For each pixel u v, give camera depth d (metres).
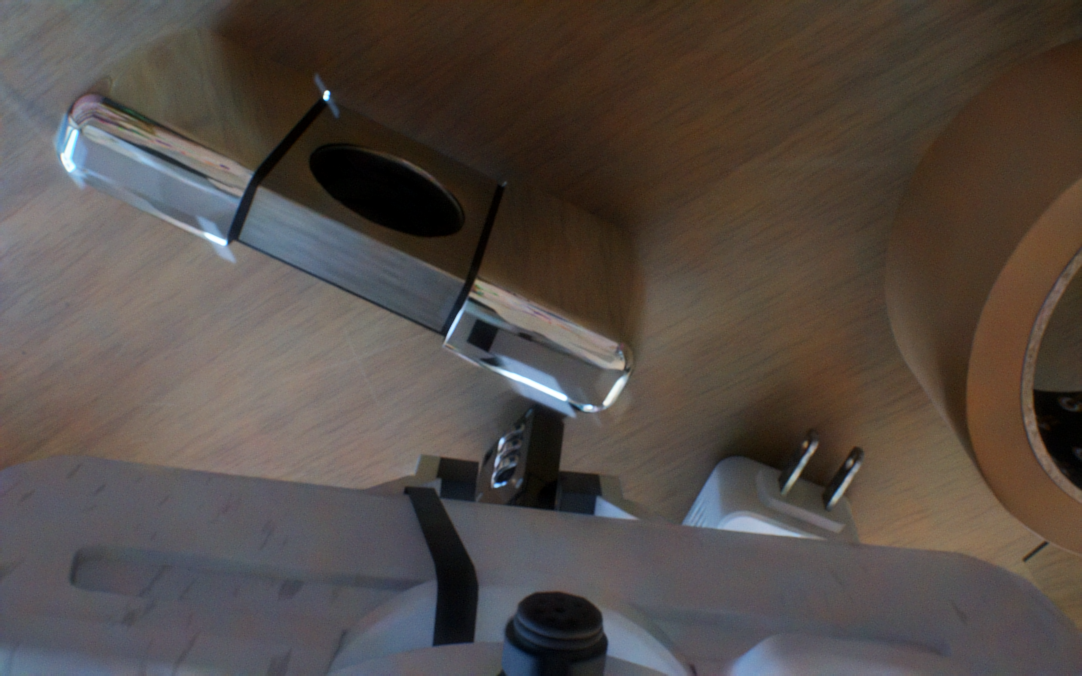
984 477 0.209
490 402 0.291
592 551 0.200
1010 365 0.199
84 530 0.182
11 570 0.165
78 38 0.252
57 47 0.253
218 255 0.276
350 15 0.245
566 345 0.210
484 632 0.154
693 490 0.300
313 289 0.279
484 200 0.243
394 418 0.296
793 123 0.249
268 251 0.209
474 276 0.215
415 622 0.154
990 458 0.208
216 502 0.199
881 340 0.274
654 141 0.254
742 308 0.273
